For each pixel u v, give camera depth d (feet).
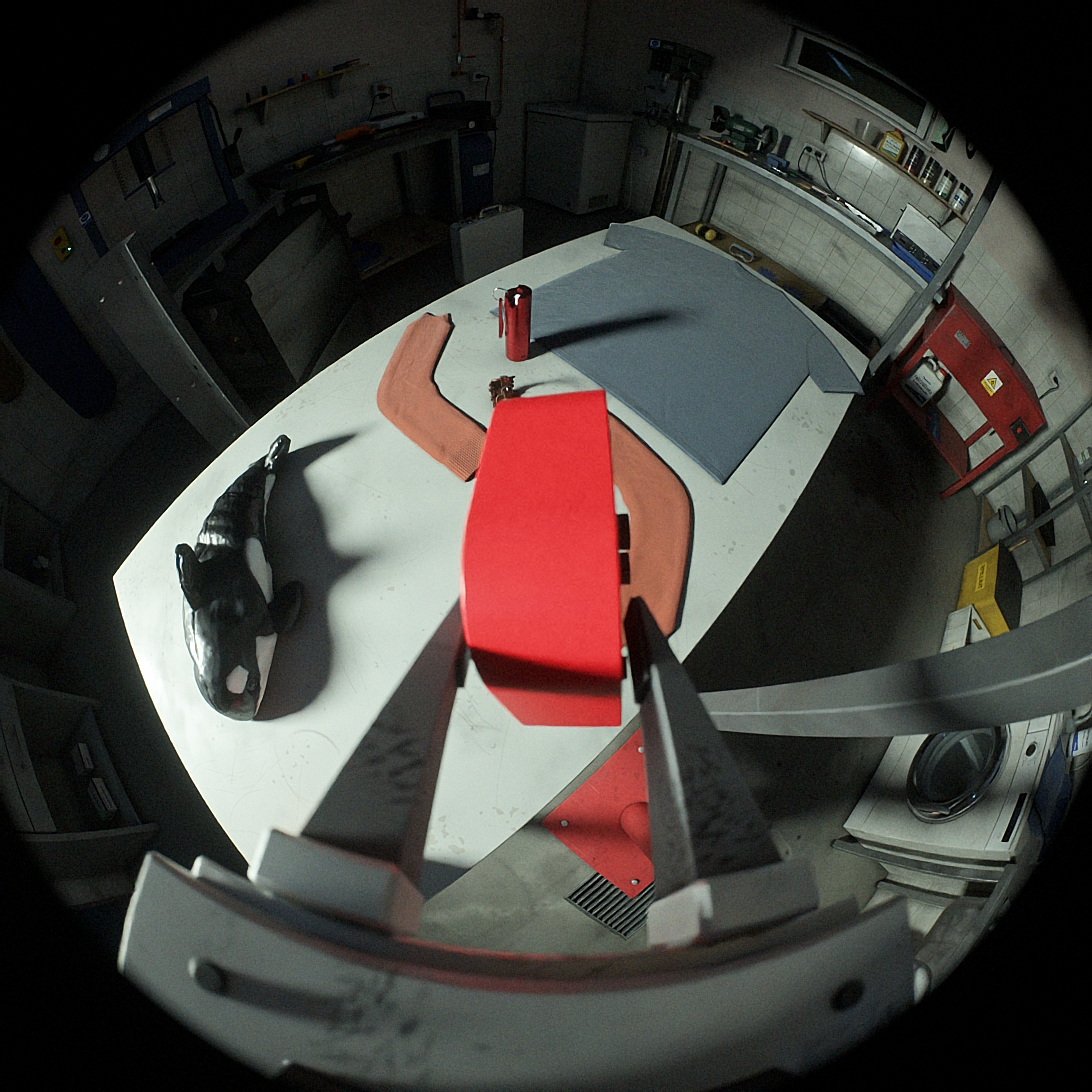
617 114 4.935
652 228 2.926
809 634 4.169
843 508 4.828
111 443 4.429
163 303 1.676
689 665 4.029
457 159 4.308
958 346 3.236
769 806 3.447
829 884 2.957
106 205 1.506
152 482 4.573
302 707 1.465
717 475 1.913
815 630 4.188
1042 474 3.276
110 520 4.304
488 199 6.055
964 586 4.361
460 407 2.016
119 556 4.103
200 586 1.322
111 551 4.119
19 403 2.017
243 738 1.384
